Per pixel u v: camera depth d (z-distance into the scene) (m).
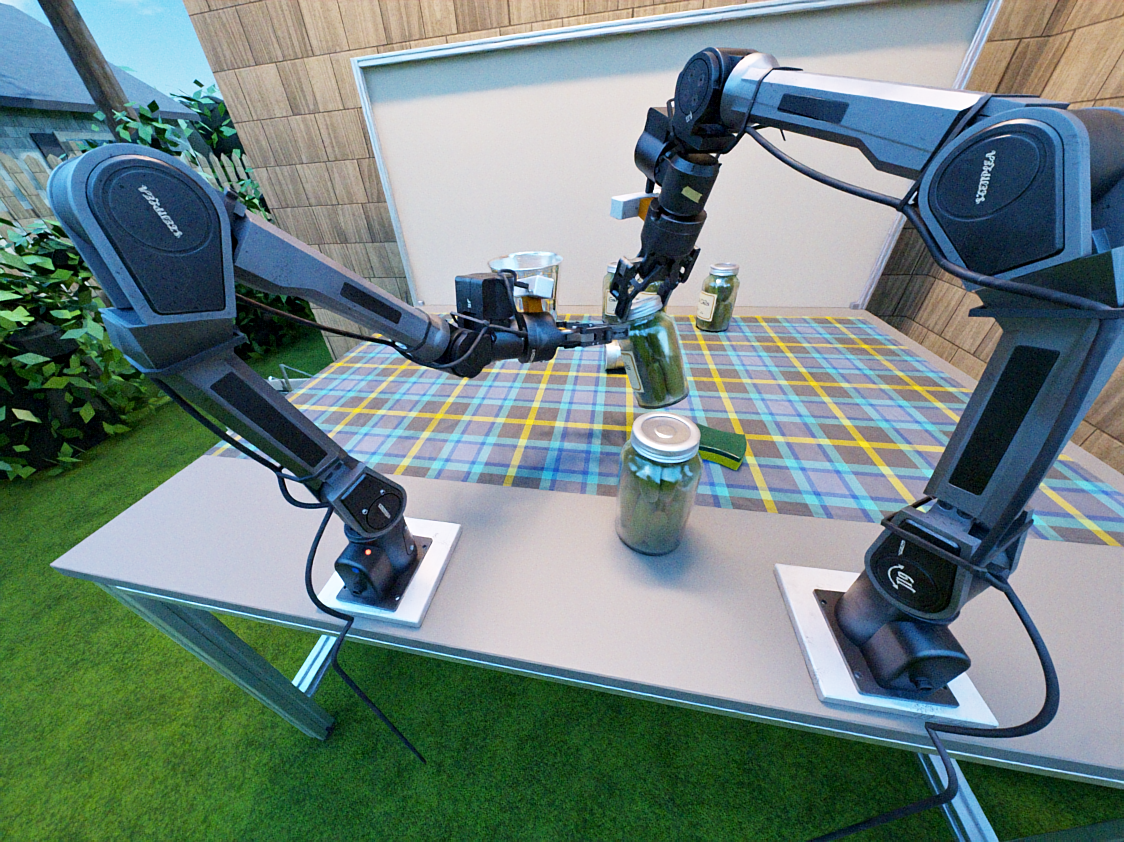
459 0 0.983
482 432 0.710
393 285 1.513
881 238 1.030
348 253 1.471
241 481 0.633
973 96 0.209
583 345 0.496
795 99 0.289
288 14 1.071
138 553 0.518
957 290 1.021
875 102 0.245
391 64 1.011
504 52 0.953
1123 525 0.463
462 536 0.512
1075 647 0.357
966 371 0.979
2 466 1.868
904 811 0.316
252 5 1.075
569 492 0.568
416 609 0.416
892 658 0.313
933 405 0.699
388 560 0.423
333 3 1.037
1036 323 0.205
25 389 1.968
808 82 0.280
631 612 0.413
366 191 1.319
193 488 0.625
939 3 0.773
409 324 0.363
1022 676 0.341
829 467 0.580
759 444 0.635
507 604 0.429
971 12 0.771
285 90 1.186
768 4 0.808
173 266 0.201
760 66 0.318
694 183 0.414
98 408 2.300
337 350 1.771
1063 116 0.171
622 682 0.364
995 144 0.191
